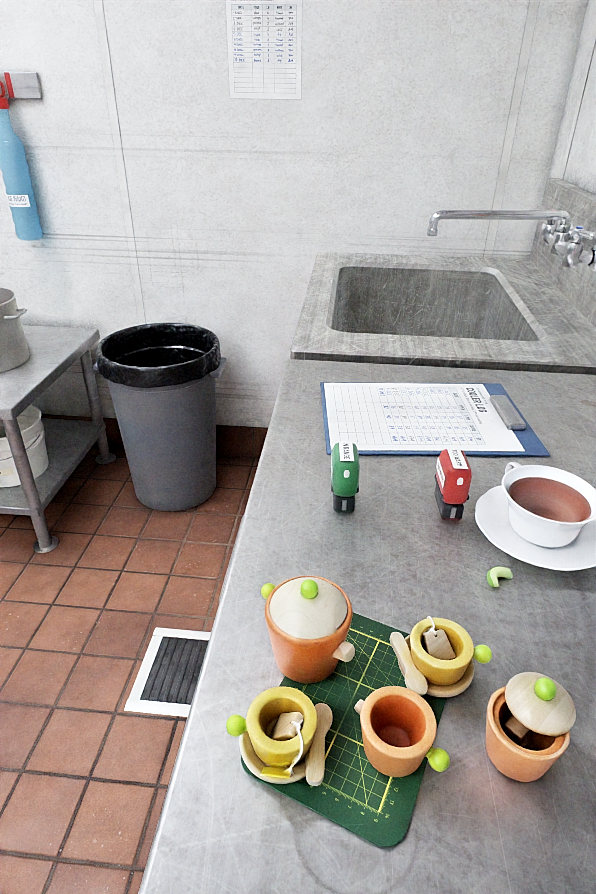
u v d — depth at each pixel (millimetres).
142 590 1771
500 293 1563
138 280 2051
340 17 1597
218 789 420
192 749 445
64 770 1304
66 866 1145
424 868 379
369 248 1918
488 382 1010
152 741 1365
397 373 1037
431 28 1590
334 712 470
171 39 1662
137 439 1928
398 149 1755
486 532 639
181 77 1710
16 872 1135
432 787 423
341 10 1589
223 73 1694
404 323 1772
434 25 1586
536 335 1243
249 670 506
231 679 498
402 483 748
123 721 1406
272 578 601
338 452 677
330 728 458
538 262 1660
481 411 908
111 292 2088
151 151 1825
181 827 398
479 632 545
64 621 1665
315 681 487
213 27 1637
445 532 667
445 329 1769
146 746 1354
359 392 959
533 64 1611
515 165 1747
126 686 1488
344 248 1926
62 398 2349
